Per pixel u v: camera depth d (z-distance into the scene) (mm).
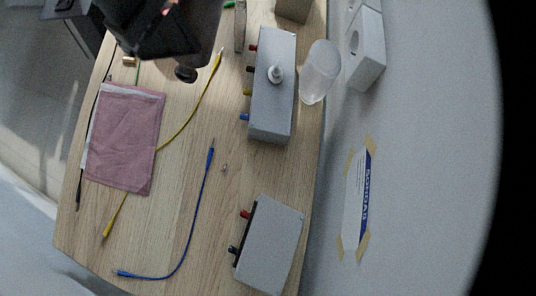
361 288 284
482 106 123
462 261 117
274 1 651
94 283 554
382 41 345
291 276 481
